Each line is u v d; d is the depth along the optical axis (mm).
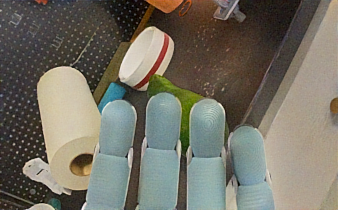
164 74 498
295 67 335
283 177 344
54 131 467
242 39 371
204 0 506
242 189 120
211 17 459
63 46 668
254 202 117
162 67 493
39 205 117
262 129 334
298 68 330
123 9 702
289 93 328
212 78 385
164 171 139
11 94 645
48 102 529
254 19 369
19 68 643
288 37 312
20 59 648
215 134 130
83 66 690
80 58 685
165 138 139
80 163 492
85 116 484
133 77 495
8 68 642
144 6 717
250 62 339
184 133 277
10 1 615
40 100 563
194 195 132
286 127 334
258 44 342
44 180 565
